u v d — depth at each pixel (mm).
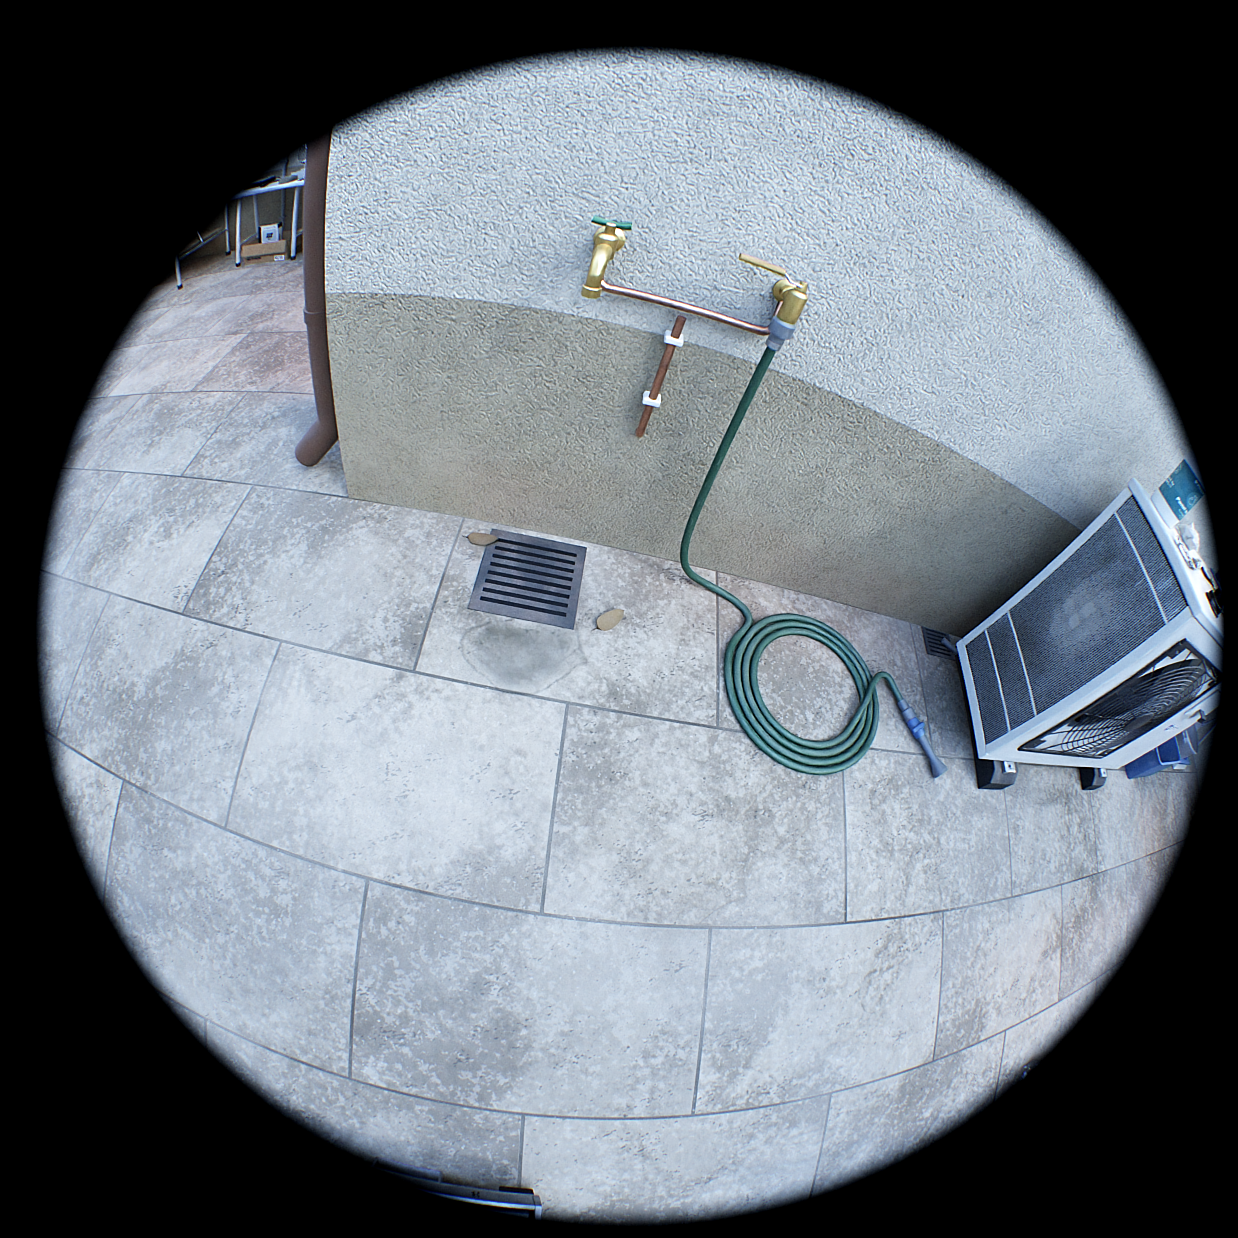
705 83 375
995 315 599
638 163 505
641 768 983
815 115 392
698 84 378
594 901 836
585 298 715
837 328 708
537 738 963
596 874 862
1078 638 835
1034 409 731
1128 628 693
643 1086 666
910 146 392
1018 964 903
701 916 862
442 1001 678
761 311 707
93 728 663
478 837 845
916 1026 794
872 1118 658
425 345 787
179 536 943
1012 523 996
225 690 826
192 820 683
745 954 838
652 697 1063
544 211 579
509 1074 633
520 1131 571
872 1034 777
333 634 953
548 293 707
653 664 1102
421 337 772
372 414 917
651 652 1115
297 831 752
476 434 968
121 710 712
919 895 965
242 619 906
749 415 890
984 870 1031
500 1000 706
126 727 702
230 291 1553
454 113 411
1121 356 543
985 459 867
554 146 480
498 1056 648
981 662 1154
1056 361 624
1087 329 537
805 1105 675
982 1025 802
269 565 983
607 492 1087
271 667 880
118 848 580
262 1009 556
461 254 637
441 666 984
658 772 987
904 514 1041
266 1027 539
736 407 878
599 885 853
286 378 1293
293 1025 563
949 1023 802
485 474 1059
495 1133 557
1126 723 845
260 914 651
